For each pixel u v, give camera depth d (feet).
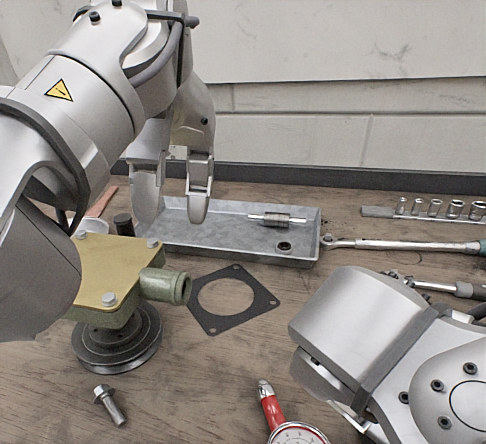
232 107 2.602
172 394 1.301
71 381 1.380
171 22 0.653
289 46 2.185
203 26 2.259
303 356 0.464
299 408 1.217
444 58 1.994
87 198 0.520
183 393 1.301
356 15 1.993
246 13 2.145
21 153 0.435
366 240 1.944
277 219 2.162
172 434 1.174
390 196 2.489
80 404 1.292
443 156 2.364
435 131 2.287
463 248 1.828
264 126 2.606
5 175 0.418
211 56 2.356
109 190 2.860
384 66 2.101
